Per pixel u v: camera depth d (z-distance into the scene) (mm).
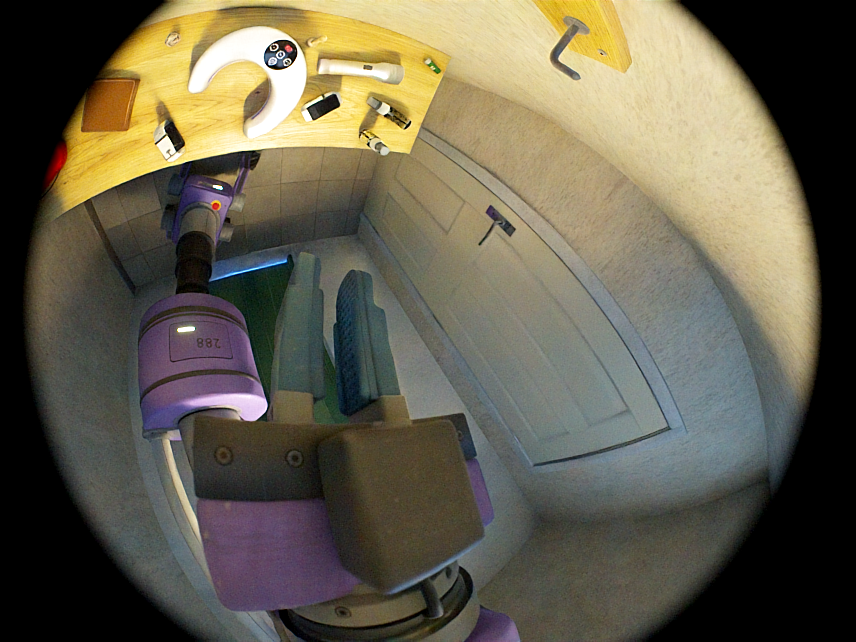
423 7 116
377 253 1629
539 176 644
